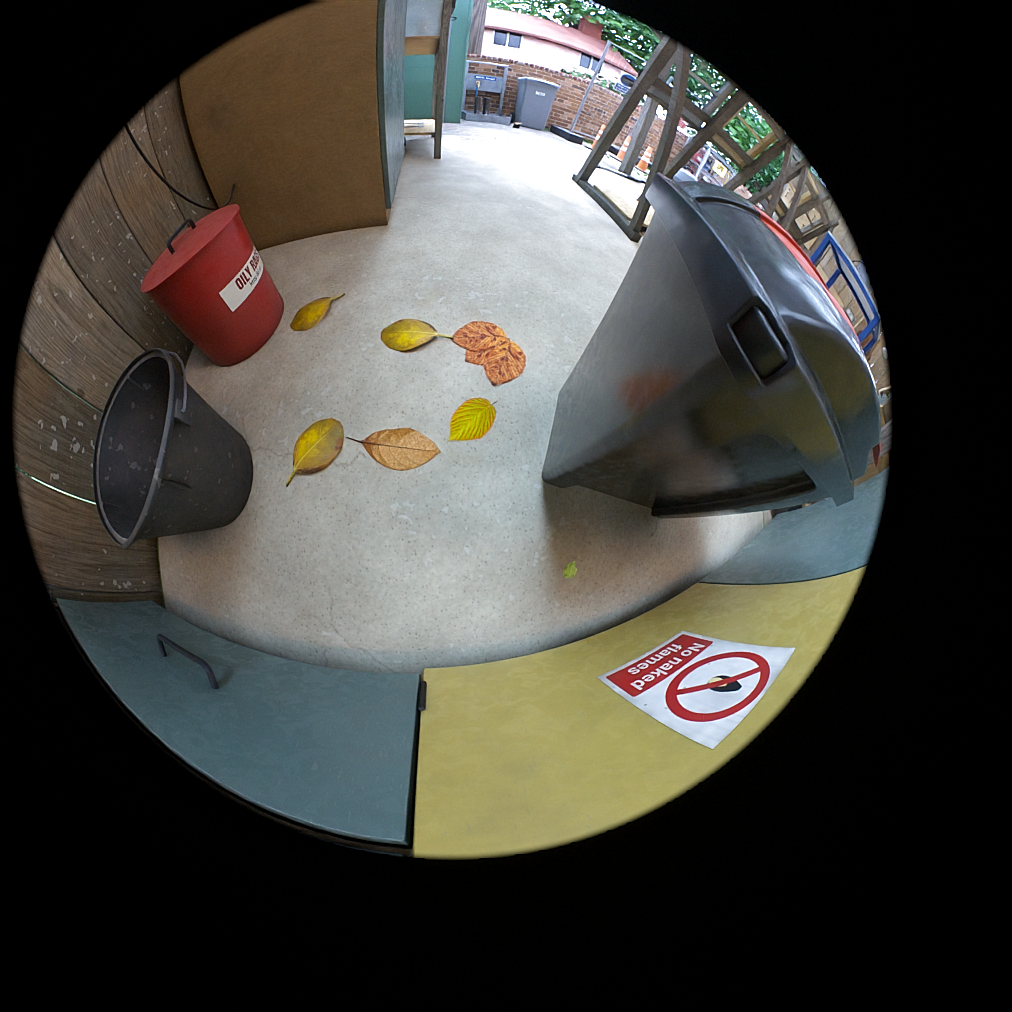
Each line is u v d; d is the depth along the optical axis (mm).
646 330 196
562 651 269
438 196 839
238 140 283
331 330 562
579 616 376
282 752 59
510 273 664
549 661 250
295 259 665
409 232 720
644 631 243
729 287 73
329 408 494
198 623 290
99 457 170
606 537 432
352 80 241
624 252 800
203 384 496
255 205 524
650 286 194
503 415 510
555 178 1079
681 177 988
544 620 374
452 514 440
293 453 446
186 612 291
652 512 446
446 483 458
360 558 402
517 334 584
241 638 304
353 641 343
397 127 605
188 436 246
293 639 327
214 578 344
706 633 156
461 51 817
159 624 155
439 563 408
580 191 1035
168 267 241
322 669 235
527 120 1987
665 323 163
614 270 734
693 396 124
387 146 480
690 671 110
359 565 397
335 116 339
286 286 617
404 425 491
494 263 677
